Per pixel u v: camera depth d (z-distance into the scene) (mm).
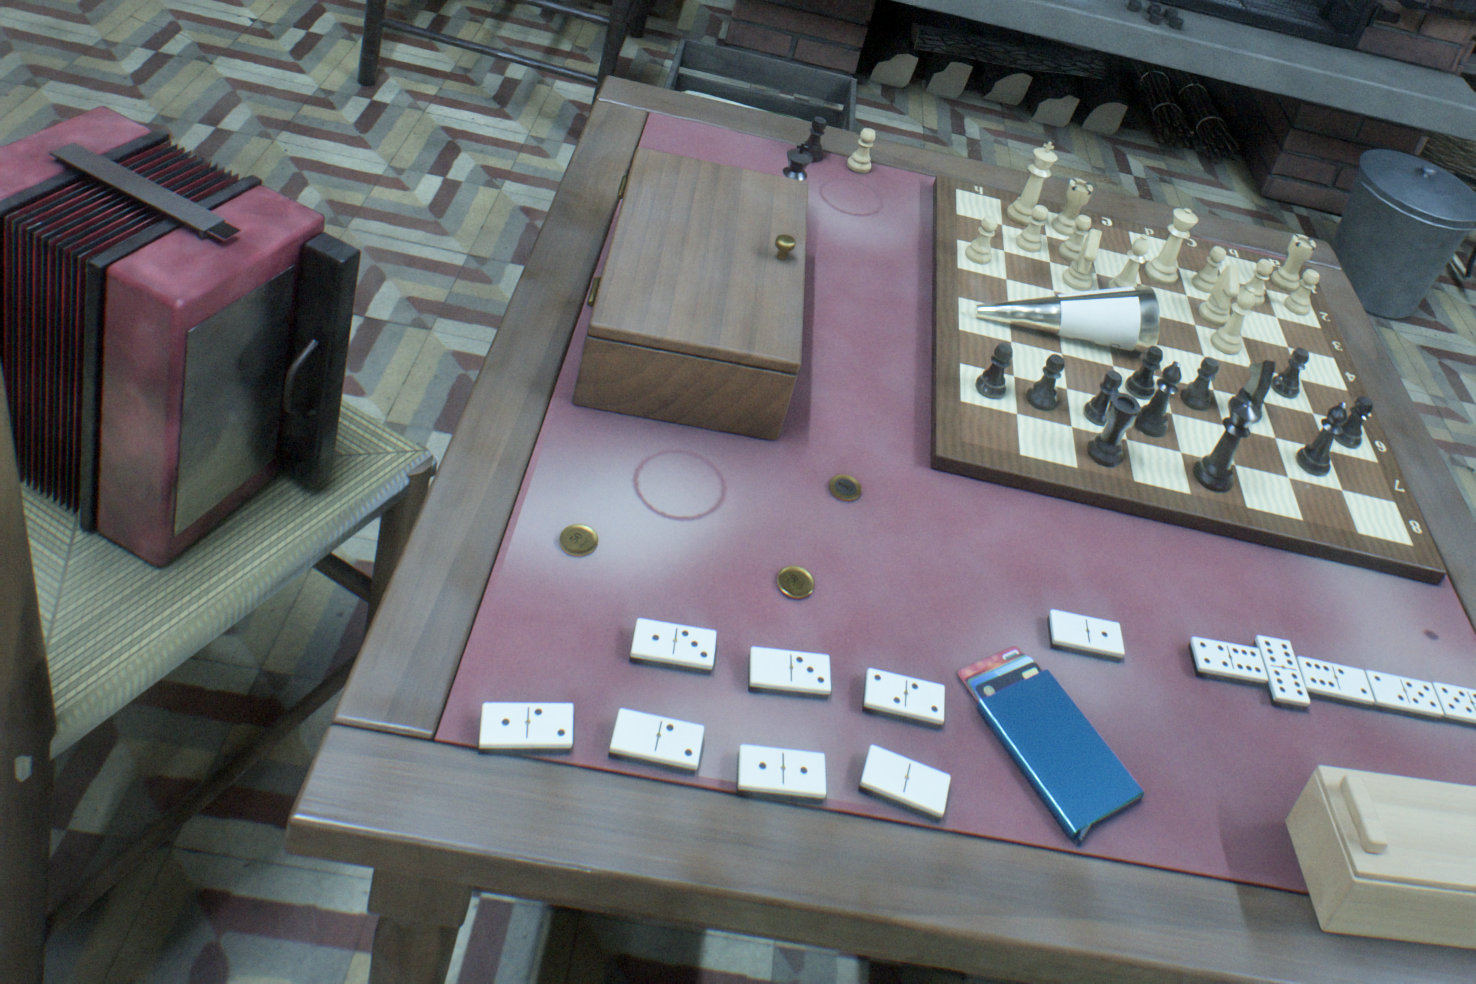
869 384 1048
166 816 1128
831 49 2981
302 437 1134
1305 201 3145
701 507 891
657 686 764
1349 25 3014
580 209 1154
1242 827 781
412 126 2501
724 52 2790
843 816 722
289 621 1542
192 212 1030
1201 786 798
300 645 1519
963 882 706
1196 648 881
